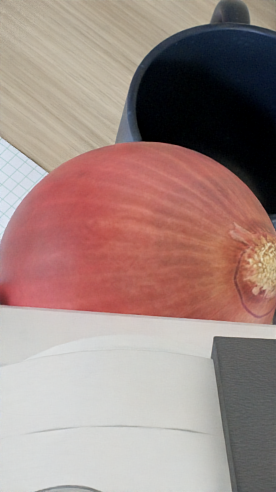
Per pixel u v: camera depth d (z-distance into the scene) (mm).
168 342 156
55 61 467
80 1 484
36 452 88
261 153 437
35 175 439
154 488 81
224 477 84
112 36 478
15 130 448
